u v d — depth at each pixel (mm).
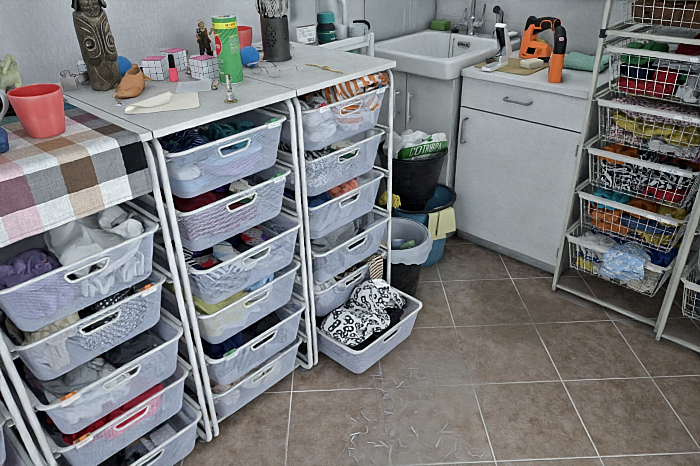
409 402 1902
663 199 2058
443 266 2624
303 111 1573
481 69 2384
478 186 2579
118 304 1334
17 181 1064
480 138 2474
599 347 2120
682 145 1925
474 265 2626
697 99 1817
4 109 1229
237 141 1429
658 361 2048
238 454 1732
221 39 1513
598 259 2259
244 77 1638
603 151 2057
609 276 2165
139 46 1895
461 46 2846
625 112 2005
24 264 1308
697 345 2119
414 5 2867
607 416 1832
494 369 2030
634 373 1998
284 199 1785
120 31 1833
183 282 1459
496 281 2510
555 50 2119
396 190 2474
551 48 2432
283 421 1841
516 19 2727
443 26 2912
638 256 2097
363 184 1887
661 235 2108
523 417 1836
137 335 1530
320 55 1872
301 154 1616
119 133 1227
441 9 2988
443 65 2364
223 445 1763
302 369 2040
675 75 1853
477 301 2384
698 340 2143
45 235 1367
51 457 1332
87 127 1271
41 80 1708
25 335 1302
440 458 1705
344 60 1801
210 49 1889
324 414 1864
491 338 2177
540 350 2112
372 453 1725
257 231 1749
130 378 1406
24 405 1240
